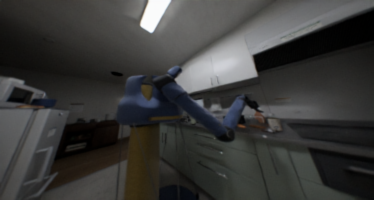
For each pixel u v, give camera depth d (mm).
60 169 1236
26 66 1633
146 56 1523
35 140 545
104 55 1439
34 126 554
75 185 941
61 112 773
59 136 822
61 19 868
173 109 516
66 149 1657
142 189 442
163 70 2088
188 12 865
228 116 541
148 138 533
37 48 1219
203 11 863
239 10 871
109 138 2031
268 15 829
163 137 1347
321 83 736
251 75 836
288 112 847
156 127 661
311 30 461
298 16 652
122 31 1031
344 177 331
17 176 484
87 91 2236
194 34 1125
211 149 700
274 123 582
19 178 486
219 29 1071
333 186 343
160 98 594
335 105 677
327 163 359
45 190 897
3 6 745
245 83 1028
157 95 600
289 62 835
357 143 350
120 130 2518
